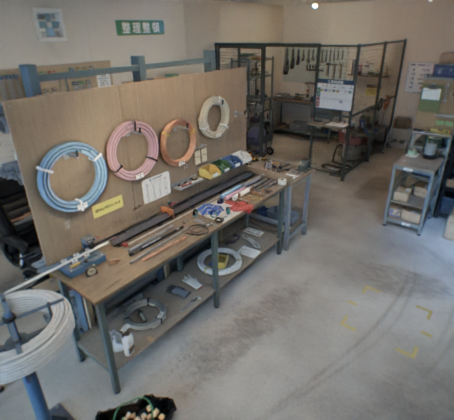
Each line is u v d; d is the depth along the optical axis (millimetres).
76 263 2379
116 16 5059
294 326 3131
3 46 4087
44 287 3014
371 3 7055
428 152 4406
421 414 2404
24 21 4188
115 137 2576
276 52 8362
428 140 4662
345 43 7602
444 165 4575
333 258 4041
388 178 6138
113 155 2591
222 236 4084
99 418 2349
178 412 2444
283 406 2470
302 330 3088
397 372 2698
